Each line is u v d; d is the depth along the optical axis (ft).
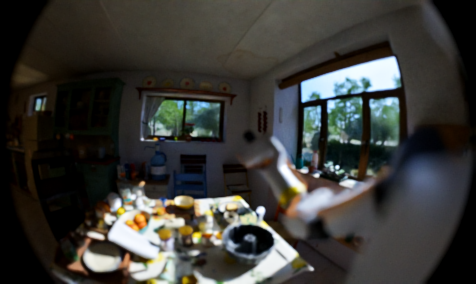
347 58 2.820
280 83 5.936
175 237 1.969
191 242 1.805
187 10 2.494
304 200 1.034
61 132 3.332
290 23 2.913
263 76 6.899
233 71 6.840
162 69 6.153
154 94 6.540
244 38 3.915
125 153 5.844
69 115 3.586
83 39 1.959
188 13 2.618
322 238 0.668
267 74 6.540
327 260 3.134
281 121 6.172
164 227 2.042
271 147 1.385
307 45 3.819
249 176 8.115
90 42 2.312
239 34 3.726
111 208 2.162
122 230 1.294
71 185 2.535
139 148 6.158
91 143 4.870
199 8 2.481
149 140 6.479
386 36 1.491
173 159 6.886
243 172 8.441
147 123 6.296
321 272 2.669
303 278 2.613
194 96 7.362
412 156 0.263
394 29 1.136
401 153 0.346
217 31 3.565
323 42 3.298
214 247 1.885
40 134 2.078
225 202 3.501
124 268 0.828
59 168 2.925
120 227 1.311
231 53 4.968
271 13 2.619
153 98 6.409
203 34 3.687
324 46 3.300
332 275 2.381
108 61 4.044
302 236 0.794
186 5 2.300
